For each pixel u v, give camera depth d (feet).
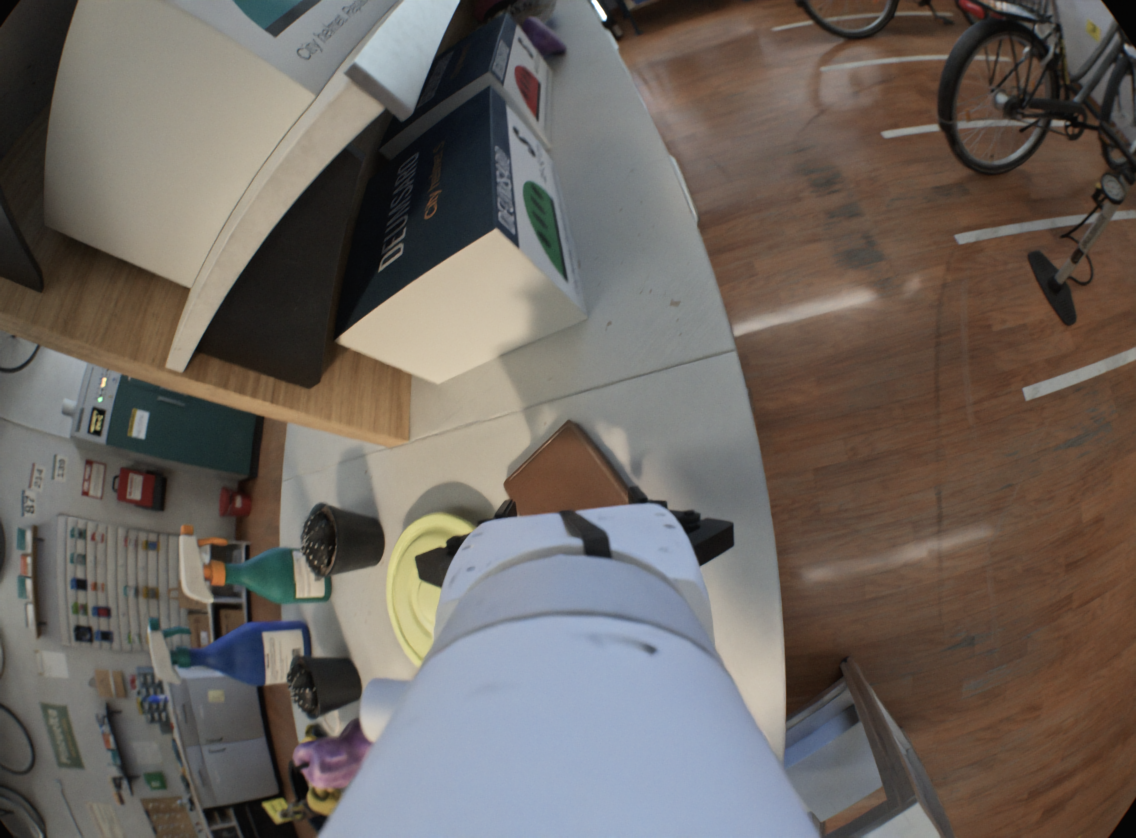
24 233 0.268
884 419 2.883
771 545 0.821
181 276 0.687
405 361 1.300
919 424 2.689
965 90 2.365
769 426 3.449
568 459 1.078
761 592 0.805
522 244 0.921
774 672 0.736
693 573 0.364
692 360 1.025
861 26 3.121
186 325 0.601
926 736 1.862
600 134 1.410
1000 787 1.033
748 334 3.730
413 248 0.978
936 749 1.740
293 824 6.155
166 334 0.733
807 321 3.433
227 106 0.355
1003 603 1.836
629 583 0.263
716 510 0.907
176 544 7.505
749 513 0.866
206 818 4.242
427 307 1.046
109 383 5.568
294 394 1.108
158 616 6.345
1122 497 1.066
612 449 1.083
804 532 3.074
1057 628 1.339
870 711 1.583
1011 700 1.429
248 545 8.965
